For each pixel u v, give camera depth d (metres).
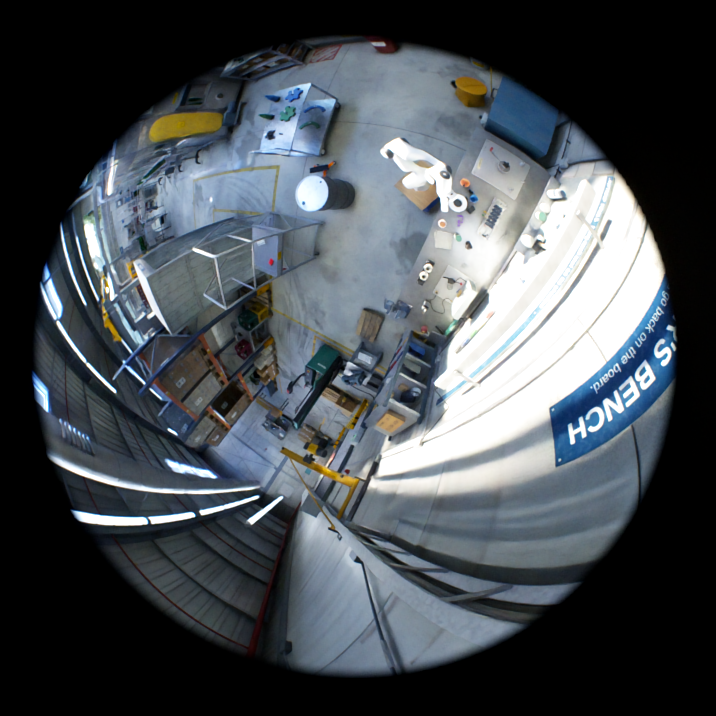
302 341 4.792
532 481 0.332
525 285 0.549
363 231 2.351
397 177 1.612
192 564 0.777
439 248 1.398
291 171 1.909
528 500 0.296
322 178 1.430
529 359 0.647
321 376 3.874
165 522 0.981
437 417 1.363
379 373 4.325
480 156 0.626
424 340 2.556
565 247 0.319
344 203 1.955
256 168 1.928
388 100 0.694
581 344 0.336
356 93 0.656
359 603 0.405
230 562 1.505
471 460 0.722
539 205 0.545
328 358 4.198
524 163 0.422
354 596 0.489
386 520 1.021
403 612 0.222
